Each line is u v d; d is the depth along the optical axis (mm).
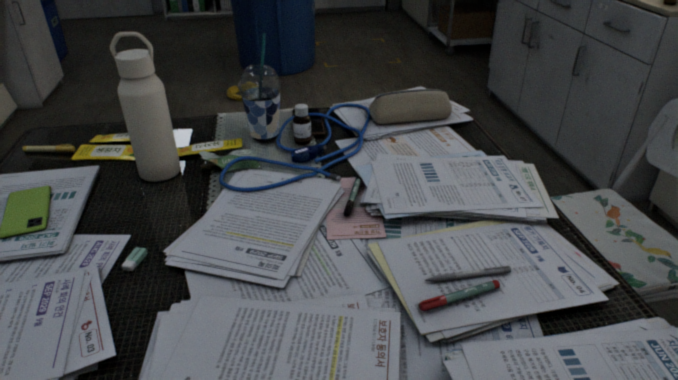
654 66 1905
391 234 900
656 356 633
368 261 835
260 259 830
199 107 3211
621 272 1156
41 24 3275
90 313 729
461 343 650
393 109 1243
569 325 727
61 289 769
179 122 1317
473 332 701
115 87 3520
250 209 954
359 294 753
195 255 841
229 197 990
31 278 812
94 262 844
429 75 3669
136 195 1027
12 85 3125
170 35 4614
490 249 845
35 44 3162
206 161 1123
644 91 1958
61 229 906
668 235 1285
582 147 2345
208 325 703
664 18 1808
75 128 1291
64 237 886
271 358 655
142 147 1013
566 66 2412
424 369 657
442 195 968
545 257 828
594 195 1435
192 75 3712
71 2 5046
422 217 943
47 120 3064
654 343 650
